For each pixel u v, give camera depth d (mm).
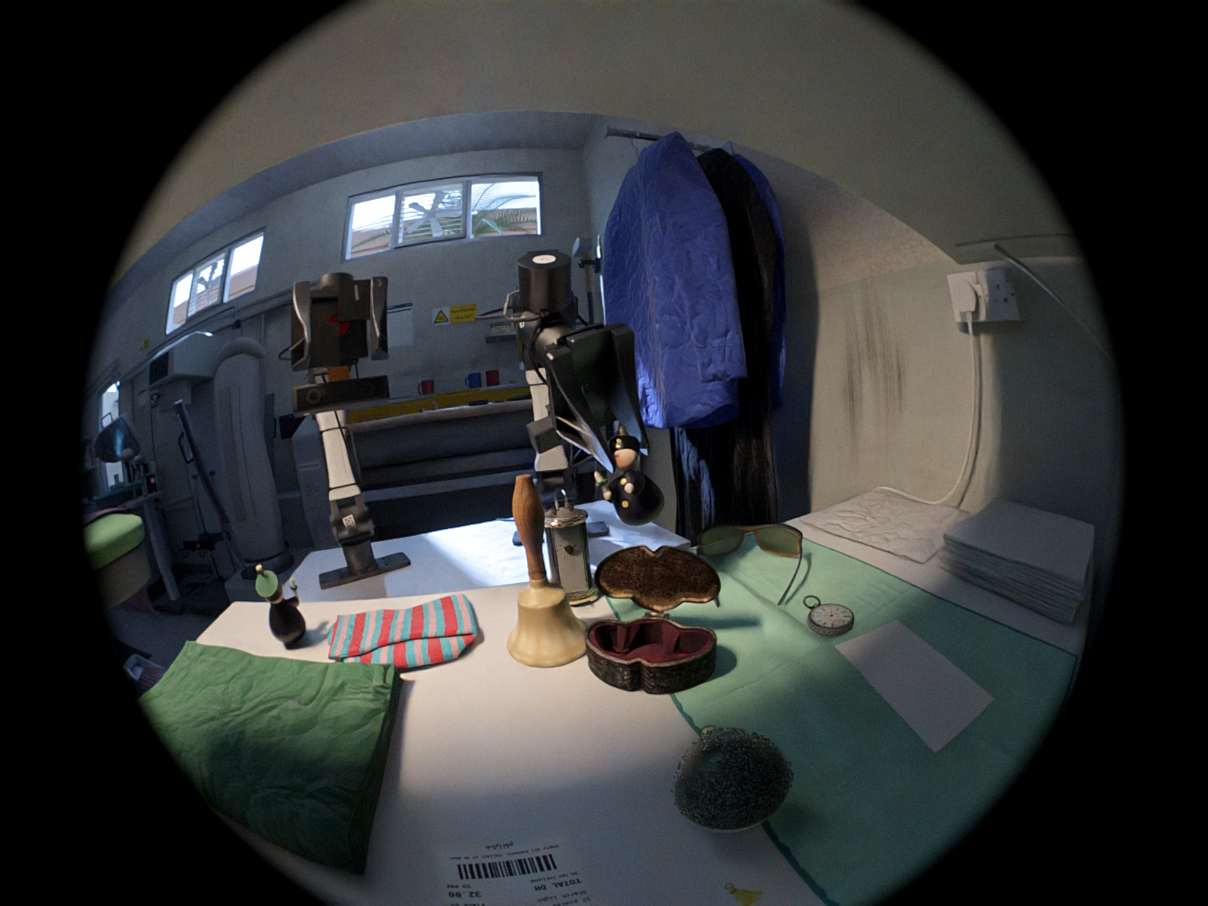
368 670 236
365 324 364
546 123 1853
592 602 395
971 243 217
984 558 242
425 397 2022
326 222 1809
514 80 116
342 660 266
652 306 826
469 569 641
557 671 281
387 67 76
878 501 555
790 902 53
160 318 1276
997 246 183
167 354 946
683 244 622
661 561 296
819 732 169
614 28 82
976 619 200
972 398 389
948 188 146
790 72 97
